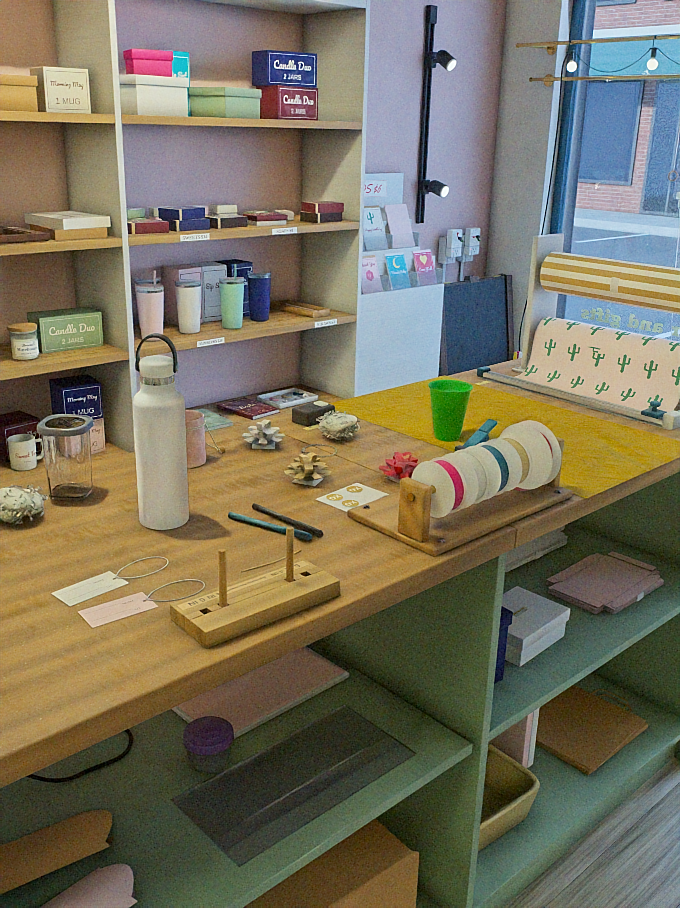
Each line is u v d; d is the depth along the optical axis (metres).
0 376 2.538
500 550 1.325
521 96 4.087
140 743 1.462
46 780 1.351
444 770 1.444
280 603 1.069
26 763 0.852
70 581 1.151
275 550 1.249
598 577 2.016
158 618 1.070
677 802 2.101
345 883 1.440
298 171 3.479
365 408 1.887
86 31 2.578
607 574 2.031
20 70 2.673
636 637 1.822
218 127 3.185
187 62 2.921
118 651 1.002
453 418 1.673
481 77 4.057
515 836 1.826
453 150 4.060
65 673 0.959
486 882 1.713
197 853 1.245
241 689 1.592
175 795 1.351
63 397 2.800
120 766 1.409
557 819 1.874
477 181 4.229
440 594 1.479
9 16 2.612
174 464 1.276
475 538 1.298
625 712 2.203
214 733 1.381
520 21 4.008
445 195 3.904
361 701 1.584
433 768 1.423
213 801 1.341
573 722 2.160
